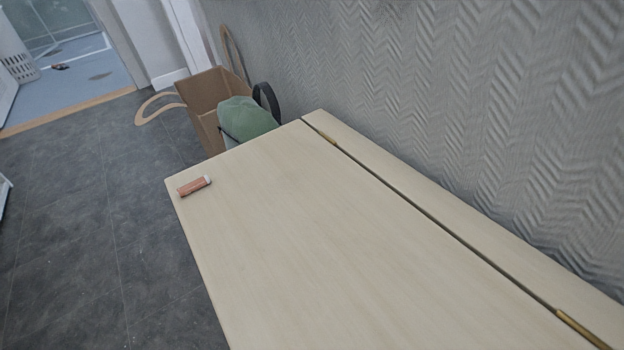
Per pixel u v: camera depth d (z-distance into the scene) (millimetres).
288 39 663
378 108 502
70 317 916
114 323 881
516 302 307
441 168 439
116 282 983
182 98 1084
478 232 371
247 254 399
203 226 446
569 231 320
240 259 395
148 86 2150
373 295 334
